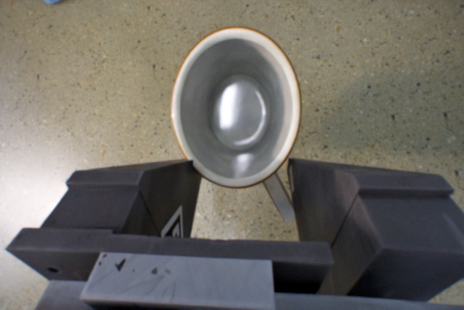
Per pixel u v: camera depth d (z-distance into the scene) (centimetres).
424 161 25.0
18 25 33.0
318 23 28.5
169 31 30.4
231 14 29.9
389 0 28.0
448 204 5.4
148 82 29.7
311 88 27.4
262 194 26.3
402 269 5.2
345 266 6.4
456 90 25.7
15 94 31.5
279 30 28.9
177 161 11.0
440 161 24.9
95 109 30.0
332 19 28.4
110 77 30.4
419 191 5.5
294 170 13.0
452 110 25.5
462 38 26.5
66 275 5.5
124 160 28.6
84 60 31.2
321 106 27.0
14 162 30.1
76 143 29.6
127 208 5.8
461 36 26.5
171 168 9.0
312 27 28.5
